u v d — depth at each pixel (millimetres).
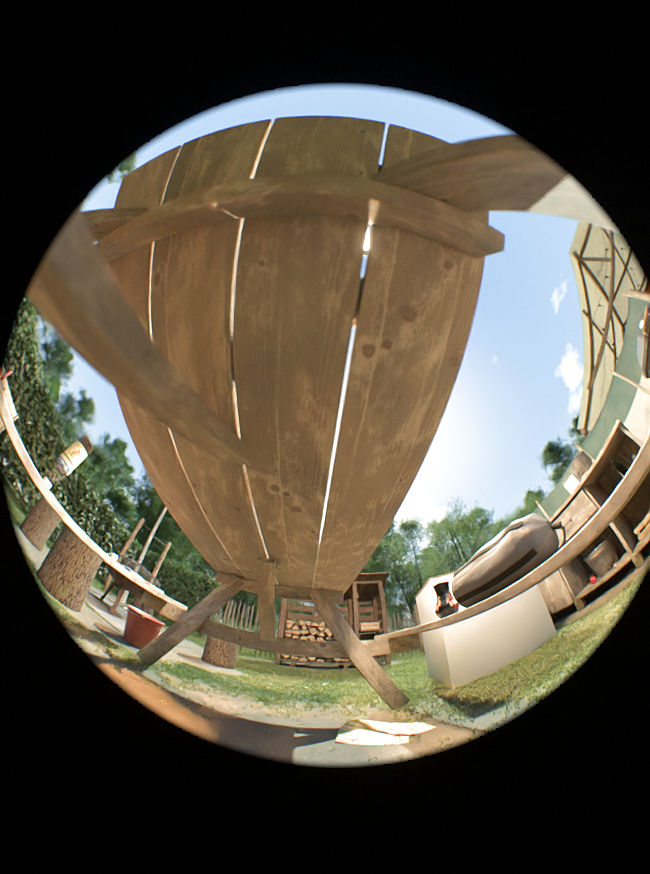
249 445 380
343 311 262
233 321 276
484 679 296
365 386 322
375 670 485
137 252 165
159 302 228
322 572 729
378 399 333
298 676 931
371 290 246
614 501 98
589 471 702
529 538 276
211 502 487
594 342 1552
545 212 54
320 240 207
